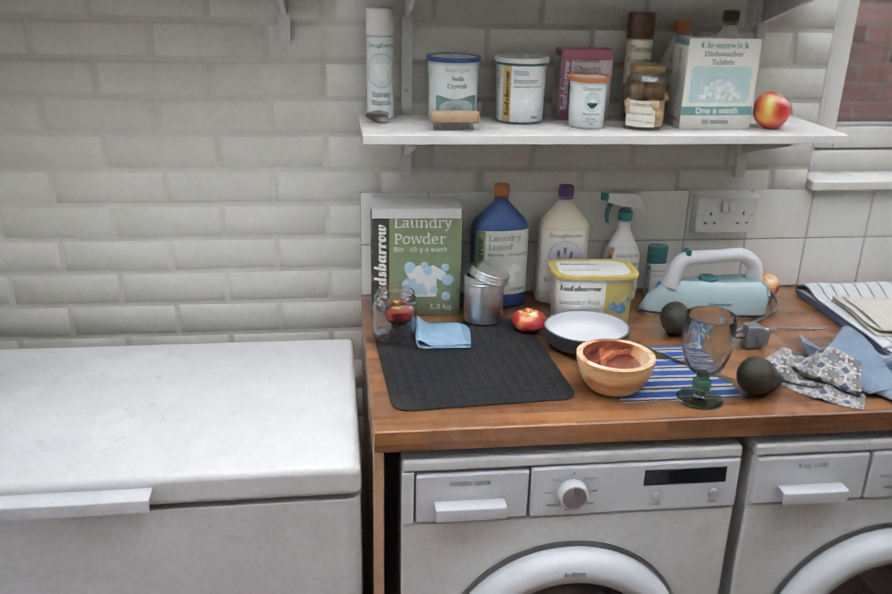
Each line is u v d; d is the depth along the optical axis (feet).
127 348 5.916
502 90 5.656
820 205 6.624
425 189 6.192
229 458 4.658
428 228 5.863
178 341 6.373
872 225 6.744
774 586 5.335
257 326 6.410
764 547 5.212
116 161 5.847
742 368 4.983
